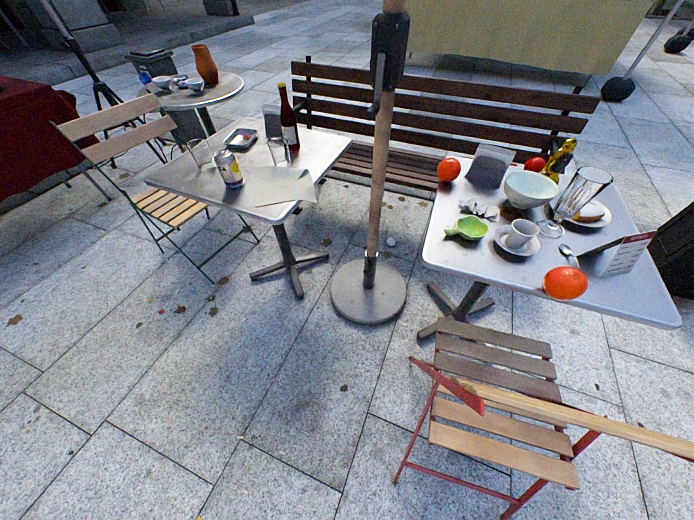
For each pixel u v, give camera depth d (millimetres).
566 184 890
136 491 941
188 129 2096
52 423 1075
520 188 831
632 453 1009
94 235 1769
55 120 1563
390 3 534
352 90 1490
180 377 1189
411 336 1312
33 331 1331
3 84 1497
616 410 1102
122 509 911
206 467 985
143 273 1564
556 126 1260
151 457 1004
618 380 1178
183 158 1001
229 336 1313
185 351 1265
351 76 1452
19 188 1496
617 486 948
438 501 923
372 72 616
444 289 1489
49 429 1062
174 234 1775
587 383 1170
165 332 1327
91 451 1016
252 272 1509
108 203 1987
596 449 1018
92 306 1422
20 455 1008
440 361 789
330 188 2106
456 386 485
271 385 1166
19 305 1427
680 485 950
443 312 1396
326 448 1020
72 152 1676
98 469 981
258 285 1509
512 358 794
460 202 810
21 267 1595
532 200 731
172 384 1170
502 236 725
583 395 1139
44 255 1656
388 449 1018
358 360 1236
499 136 1364
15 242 1728
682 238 1319
